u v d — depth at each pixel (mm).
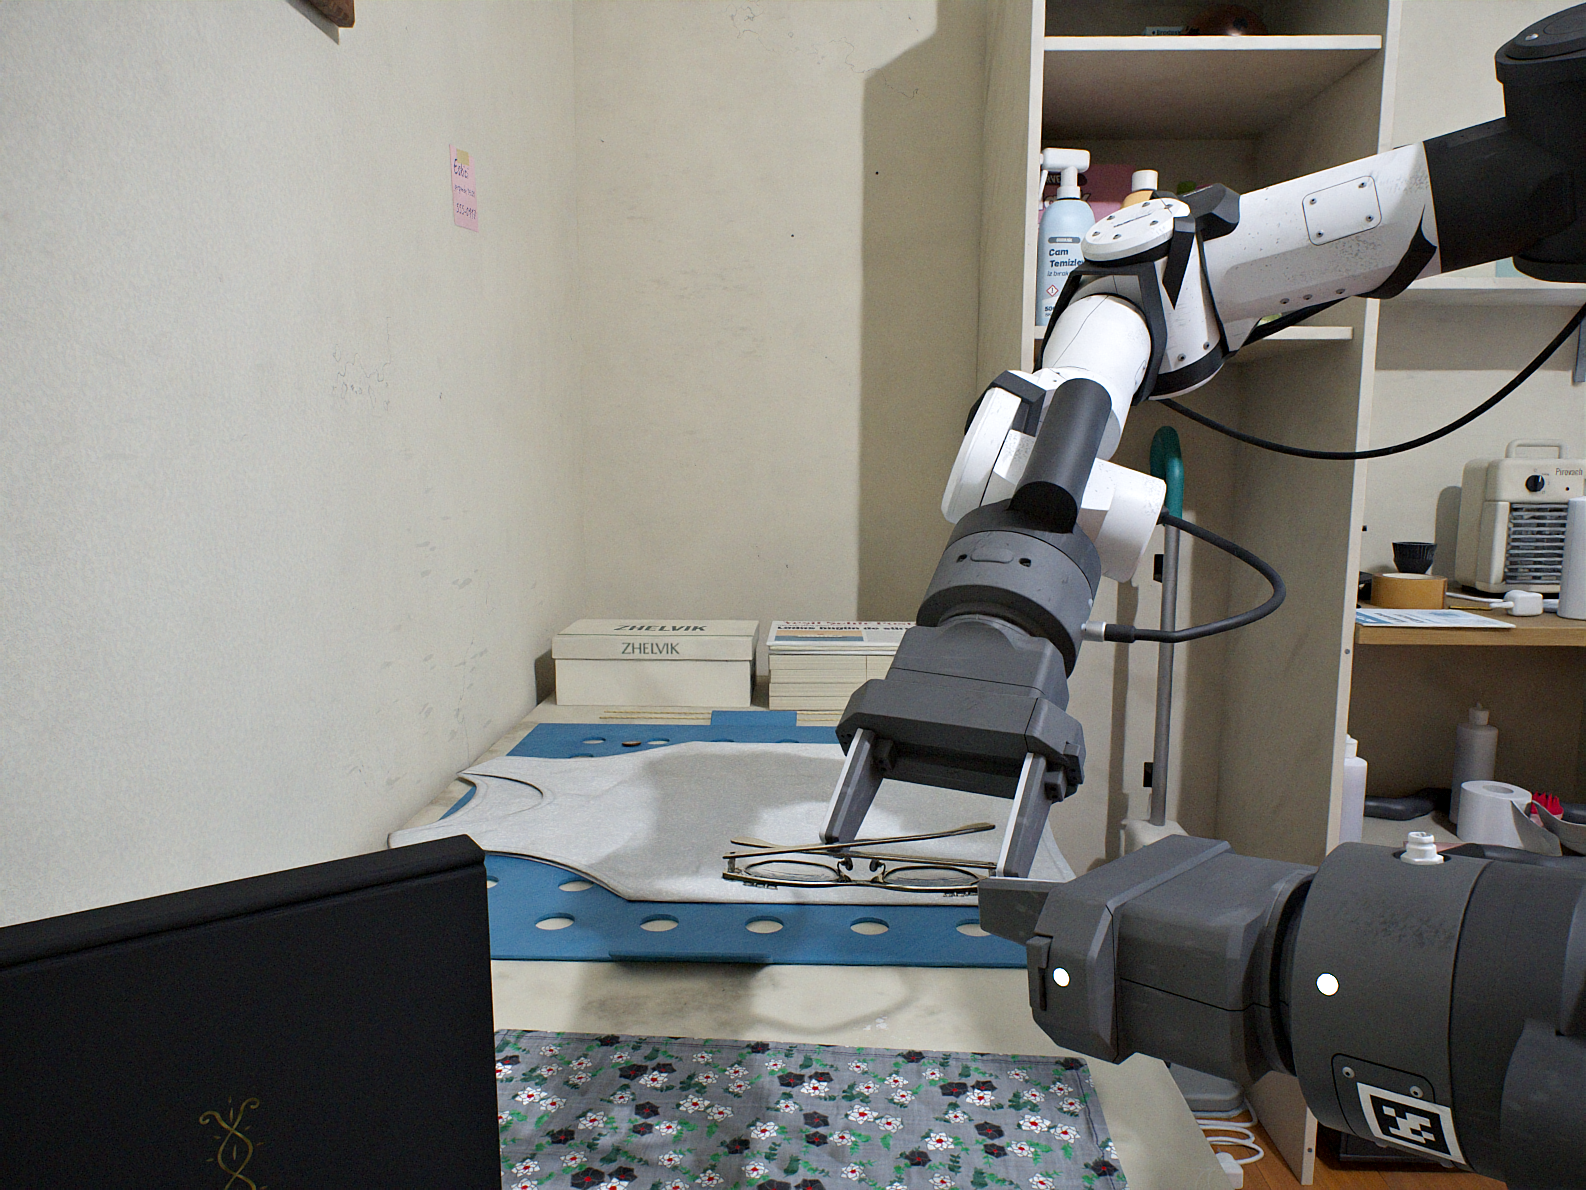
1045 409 699
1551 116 652
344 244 1014
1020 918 423
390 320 1123
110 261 682
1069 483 561
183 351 761
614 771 1283
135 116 706
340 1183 449
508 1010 756
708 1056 697
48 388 629
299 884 432
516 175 1576
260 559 867
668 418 2008
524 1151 602
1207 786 2063
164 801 742
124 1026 399
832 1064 688
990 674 527
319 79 962
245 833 847
